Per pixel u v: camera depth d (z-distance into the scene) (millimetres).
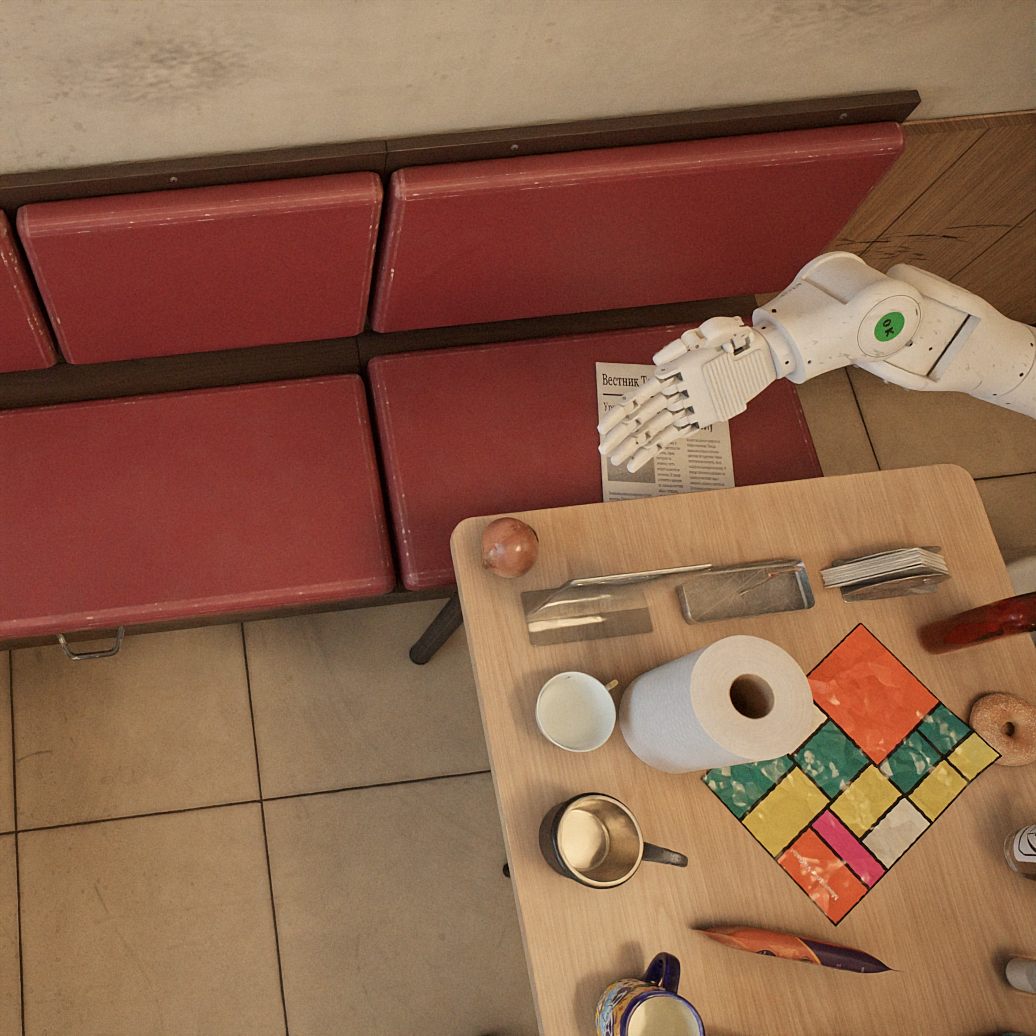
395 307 1612
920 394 2263
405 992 1851
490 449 1697
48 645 2051
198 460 1683
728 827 1243
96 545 1633
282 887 1907
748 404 1731
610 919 1207
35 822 1939
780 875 1226
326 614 2080
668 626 1325
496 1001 1849
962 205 1717
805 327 942
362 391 1735
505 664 1305
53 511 1651
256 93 1254
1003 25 1306
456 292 1594
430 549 1638
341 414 1714
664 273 1618
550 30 1214
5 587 1608
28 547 1630
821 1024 1173
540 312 1679
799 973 1191
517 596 1335
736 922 1208
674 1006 1148
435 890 1909
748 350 962
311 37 1177
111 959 1863
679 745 1136
